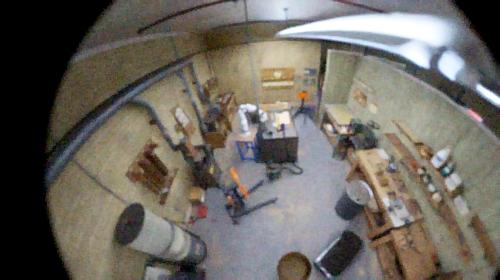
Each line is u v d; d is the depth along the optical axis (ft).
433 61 0.445
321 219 8.646
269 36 11.736
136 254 3.957
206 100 11.166
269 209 9.199
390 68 6.389
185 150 7.200
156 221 4.068
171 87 7.149
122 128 3.985
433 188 4.520
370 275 6.168
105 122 3.119
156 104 6.019
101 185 2.990
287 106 13.098
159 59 5.549
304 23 10.807
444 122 3.978
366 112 9.962
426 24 0.410
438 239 4.303
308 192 9.957
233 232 8.186
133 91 3.845
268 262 7.072
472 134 2.790
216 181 9.735
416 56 0.546
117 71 3.177
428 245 4.509
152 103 5.698
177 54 7.092
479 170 2.625
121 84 3.555
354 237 6.723
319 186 10.247
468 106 9.638
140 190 4.963
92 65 2.008
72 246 1.476
